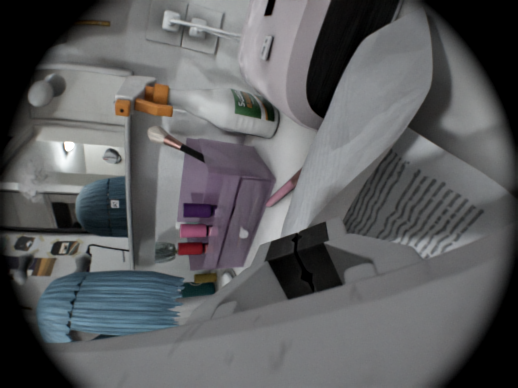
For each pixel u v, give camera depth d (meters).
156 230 0.585
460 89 0.127
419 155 0.119
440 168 0.112
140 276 0.415
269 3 0.189
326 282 0.065
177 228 0.455
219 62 0.393
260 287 0.063
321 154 0.173
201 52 0.374
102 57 0.329
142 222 0.556
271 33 0.185
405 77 0.122
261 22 0.206
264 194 0.386
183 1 0.314
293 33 0.155
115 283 0.383
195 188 0.543
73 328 0.318
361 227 0.174
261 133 0.349
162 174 0.494
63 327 0.315
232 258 0.526
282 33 0.167
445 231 0.120
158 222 0.571
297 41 0.157
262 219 0.389
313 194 0.168
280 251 0.069
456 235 0.116
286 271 0.067
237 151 0.516
